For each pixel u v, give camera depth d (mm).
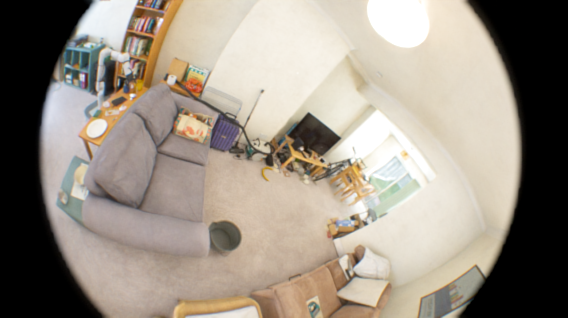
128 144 532
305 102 2723
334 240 2184
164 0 583
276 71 1719
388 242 1466
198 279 791
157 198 745
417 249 1056
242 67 1569
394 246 1364
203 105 1479
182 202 872
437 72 535
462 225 594
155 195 746
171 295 521
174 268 727
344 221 2381
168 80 1306
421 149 1454
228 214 1480
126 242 356
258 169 2328
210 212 1355
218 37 1391
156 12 712
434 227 979
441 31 216
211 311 448
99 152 371
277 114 2258
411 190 3043
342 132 3667
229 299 635
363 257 1462
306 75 1846
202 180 1126
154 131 867
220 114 1806
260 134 2475
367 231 1807
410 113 1655
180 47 1294
